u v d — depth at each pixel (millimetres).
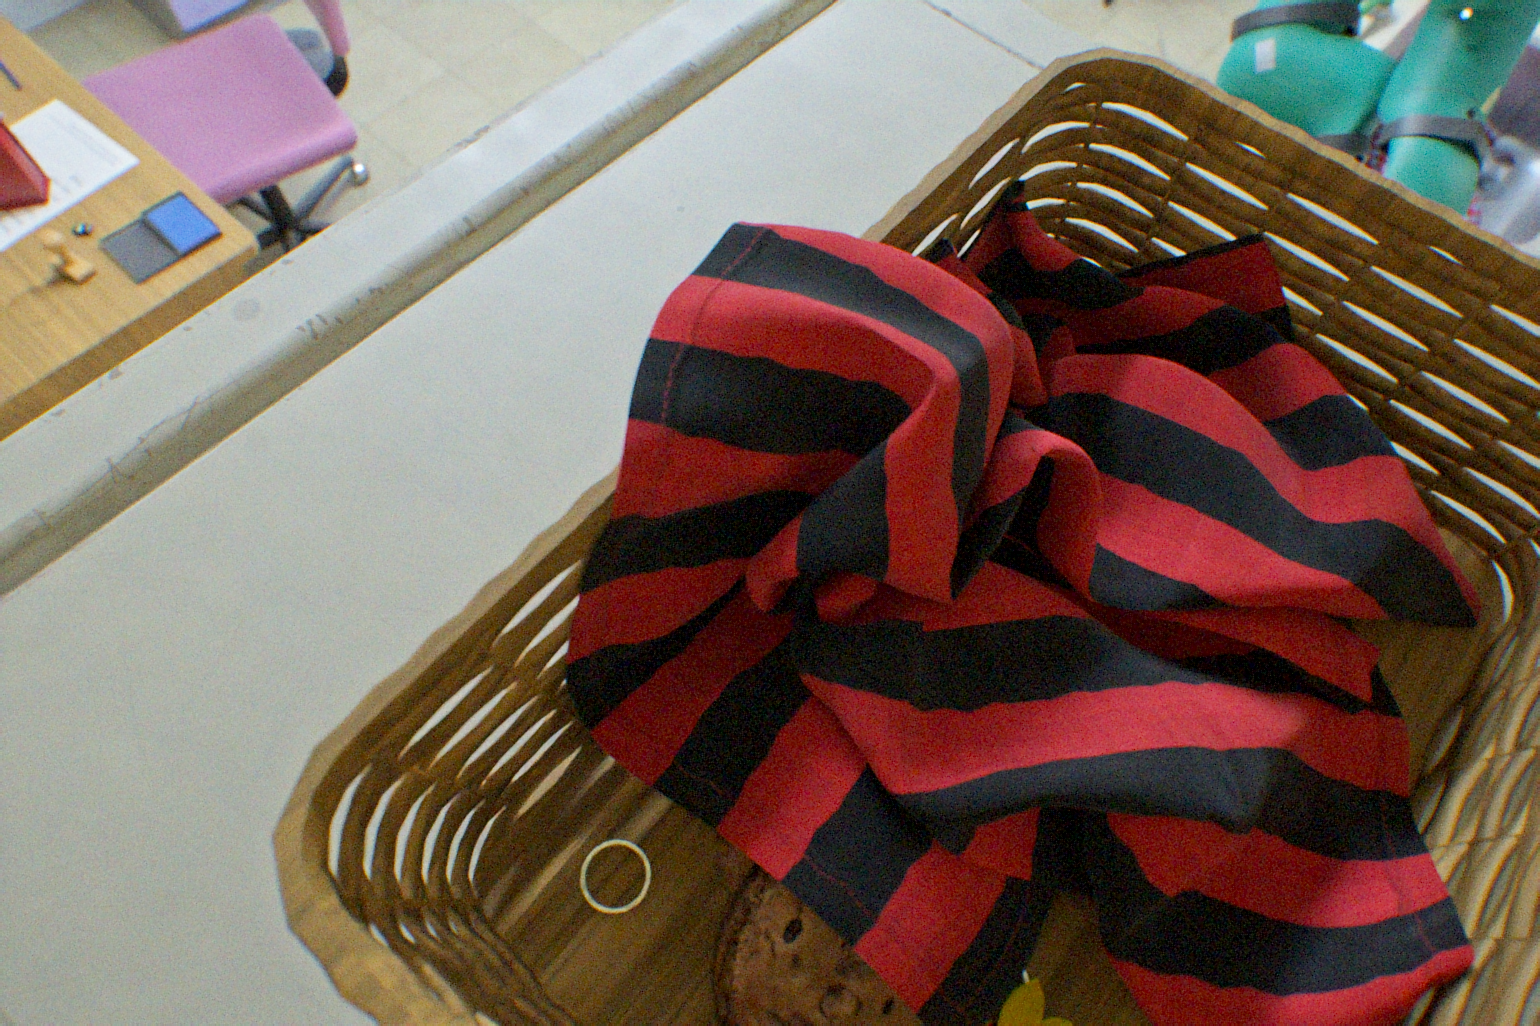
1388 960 238
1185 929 253
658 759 264
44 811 287
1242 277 328
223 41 2050
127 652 309
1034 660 266
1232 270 329
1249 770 248
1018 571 298
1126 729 252
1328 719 285
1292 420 317
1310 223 304
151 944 272
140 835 285
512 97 2683
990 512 265
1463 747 292
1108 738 249
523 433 351
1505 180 1628
